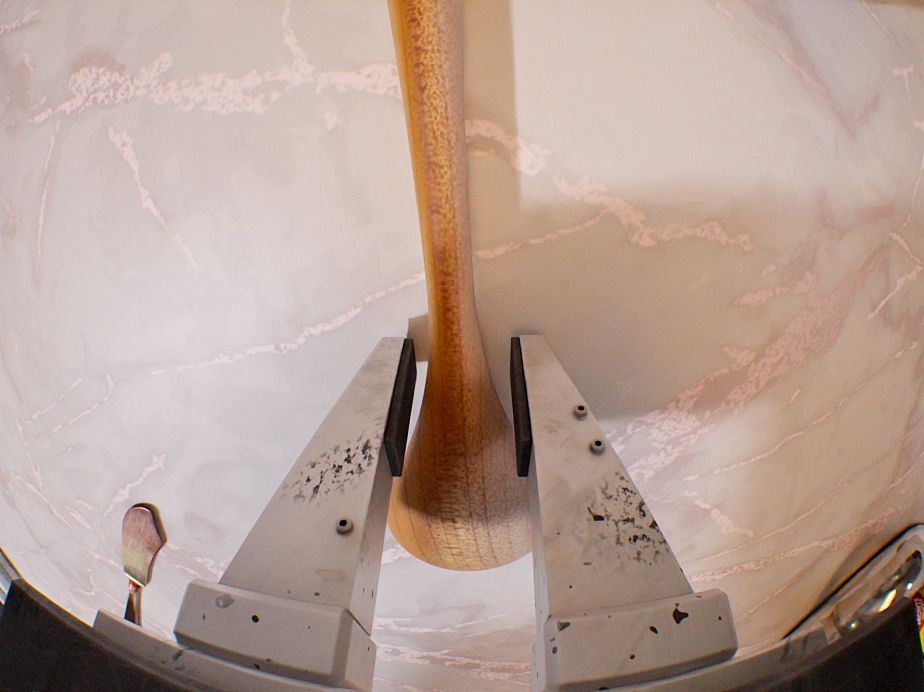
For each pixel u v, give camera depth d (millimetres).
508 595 151
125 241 101
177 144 91
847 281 101
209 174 95
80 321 110
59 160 88
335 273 105
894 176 84
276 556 57
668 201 97
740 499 135
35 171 88
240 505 136
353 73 87
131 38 76
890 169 84
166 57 81
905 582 106
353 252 103
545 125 91
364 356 113
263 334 111
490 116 91
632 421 120
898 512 154
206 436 125
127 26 74
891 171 84
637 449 124
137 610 177
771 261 101
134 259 103
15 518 166
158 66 81
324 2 78
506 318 109
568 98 88
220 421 122
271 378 116
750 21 74
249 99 88
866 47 66
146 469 133
